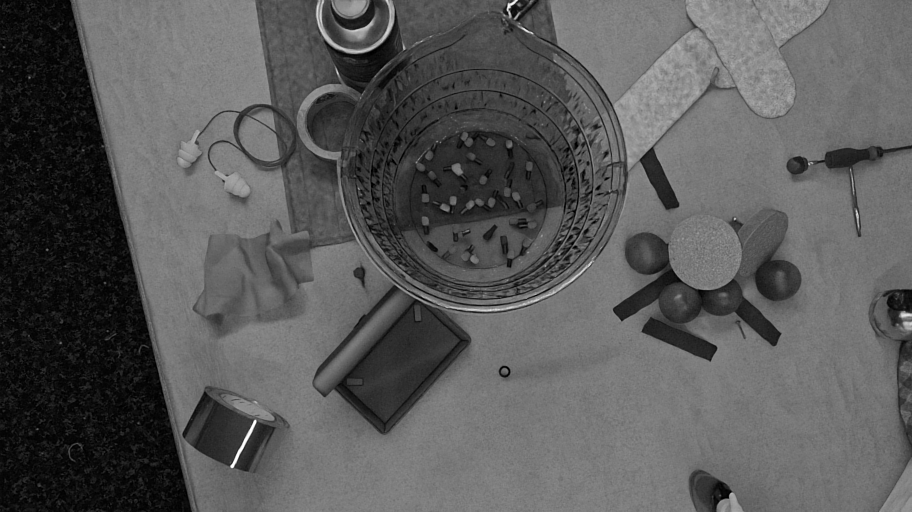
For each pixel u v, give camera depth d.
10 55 2.067
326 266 1.210
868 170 1.216
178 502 2.012
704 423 1.199
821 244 1.211
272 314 1.207
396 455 1.196
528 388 1.201
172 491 2.014
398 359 1.193
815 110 1.221
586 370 1.202
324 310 1.207
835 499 1.193
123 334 2.033
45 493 2.014
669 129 1.220
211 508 1.193
